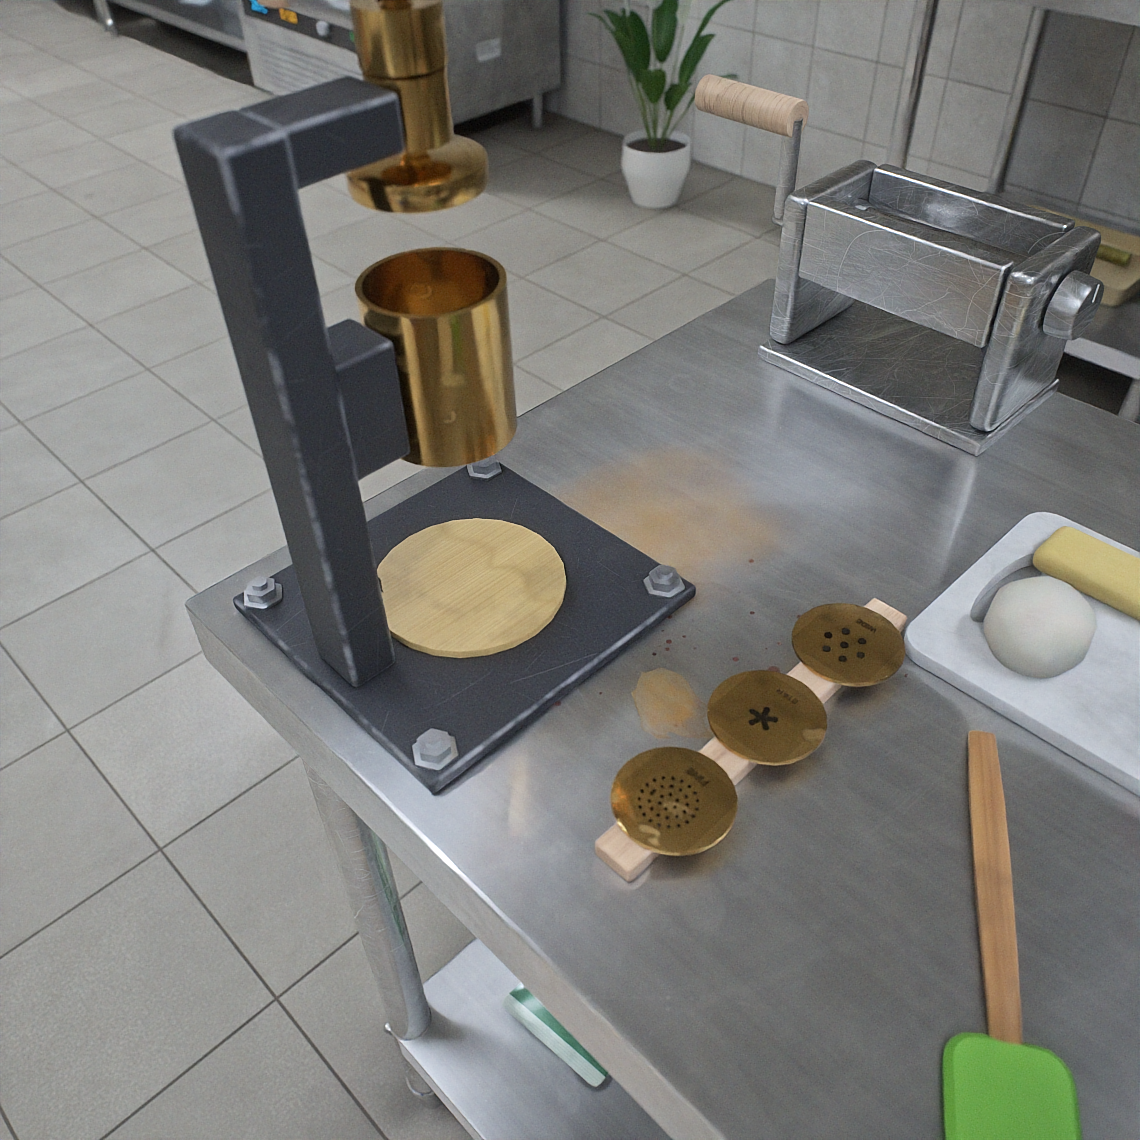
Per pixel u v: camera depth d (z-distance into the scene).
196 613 0.642
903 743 0.554
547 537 0.671
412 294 0.536
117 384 2.343
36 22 4.589
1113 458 0.734
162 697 1.648
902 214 0.770
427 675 0.585
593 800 0.532
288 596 0.636
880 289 0.738
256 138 0.384
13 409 2.278
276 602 0.631
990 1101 0.412
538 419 0.788
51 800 1.507
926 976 0.459
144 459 2.127
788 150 0.769
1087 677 0.570
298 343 0.438
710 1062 0.434
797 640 0.591
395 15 0.403
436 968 1.303
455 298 0.541
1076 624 0.548
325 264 2.761
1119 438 0.751
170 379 2.353
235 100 3.752
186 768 1.543
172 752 1.566
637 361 0.846
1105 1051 0.433
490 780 0.543
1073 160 2.410
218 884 1.399
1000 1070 0.420
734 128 3.057
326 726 0.573
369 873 0.832
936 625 0.602
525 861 0.507
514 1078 1.009
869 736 0.558
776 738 0.540
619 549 0.660
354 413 0.481
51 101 3.796
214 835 1.456
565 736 0.563
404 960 0.943
